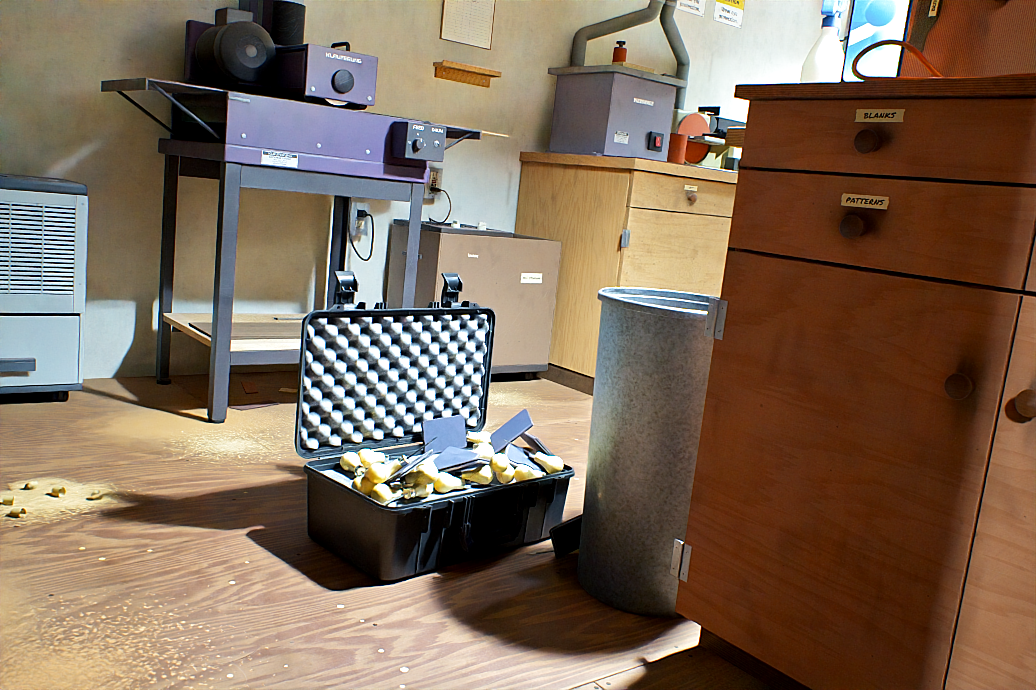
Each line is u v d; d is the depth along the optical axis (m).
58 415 2.417
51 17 2.577
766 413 1.340
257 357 2.536
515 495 1.803
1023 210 1.056
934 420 1.143
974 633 1.109
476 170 3.546
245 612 1.480
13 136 2.577
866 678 1.222
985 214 1.090
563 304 3.476
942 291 1.132
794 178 1.295
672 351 1.529
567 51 3.701
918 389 1.158
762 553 1.350
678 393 1.540
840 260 1.241
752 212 1.353
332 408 1.848
